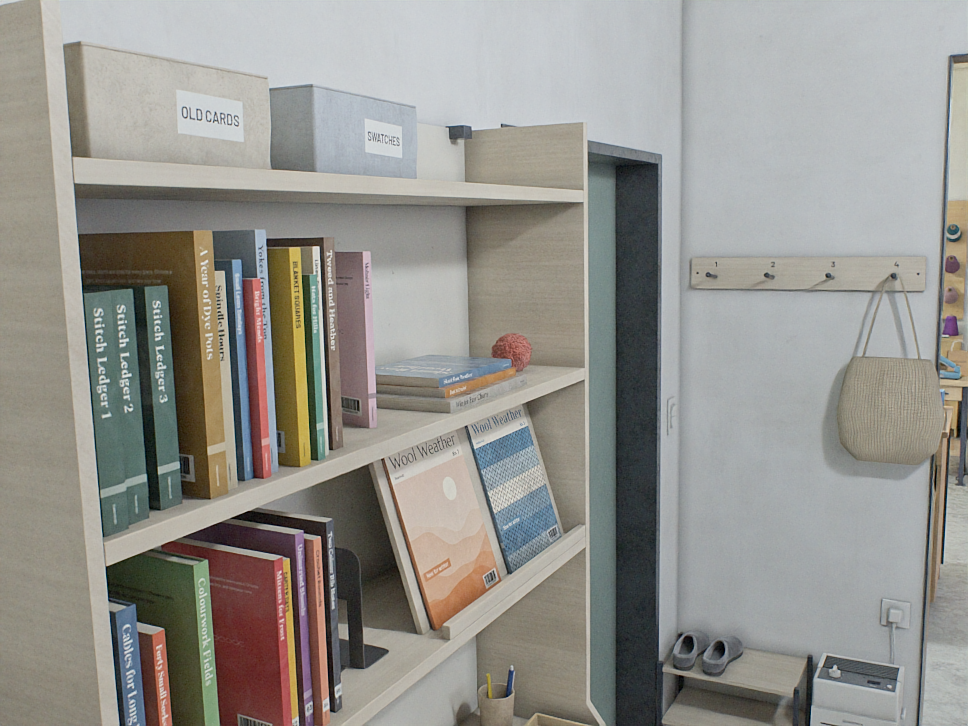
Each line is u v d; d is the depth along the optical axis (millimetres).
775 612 3154
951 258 8066
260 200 1249
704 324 3131
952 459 7350
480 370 1477
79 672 814
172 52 1171
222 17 1243
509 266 1792
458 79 1793
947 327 8160
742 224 3029
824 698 2868
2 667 866
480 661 1948
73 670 818
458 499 1520
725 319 3097
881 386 2799
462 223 1810
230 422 961
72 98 806
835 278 2904
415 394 1389
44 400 785
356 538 1553
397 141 1226
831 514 3025
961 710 3578
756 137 2971
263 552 1100
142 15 1127
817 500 3040
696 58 3023
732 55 2970
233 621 1061
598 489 2942
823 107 2868
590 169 2753
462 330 1831
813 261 2927
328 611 1135
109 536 821
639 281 2944
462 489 1538
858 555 3003
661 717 3110
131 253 936
